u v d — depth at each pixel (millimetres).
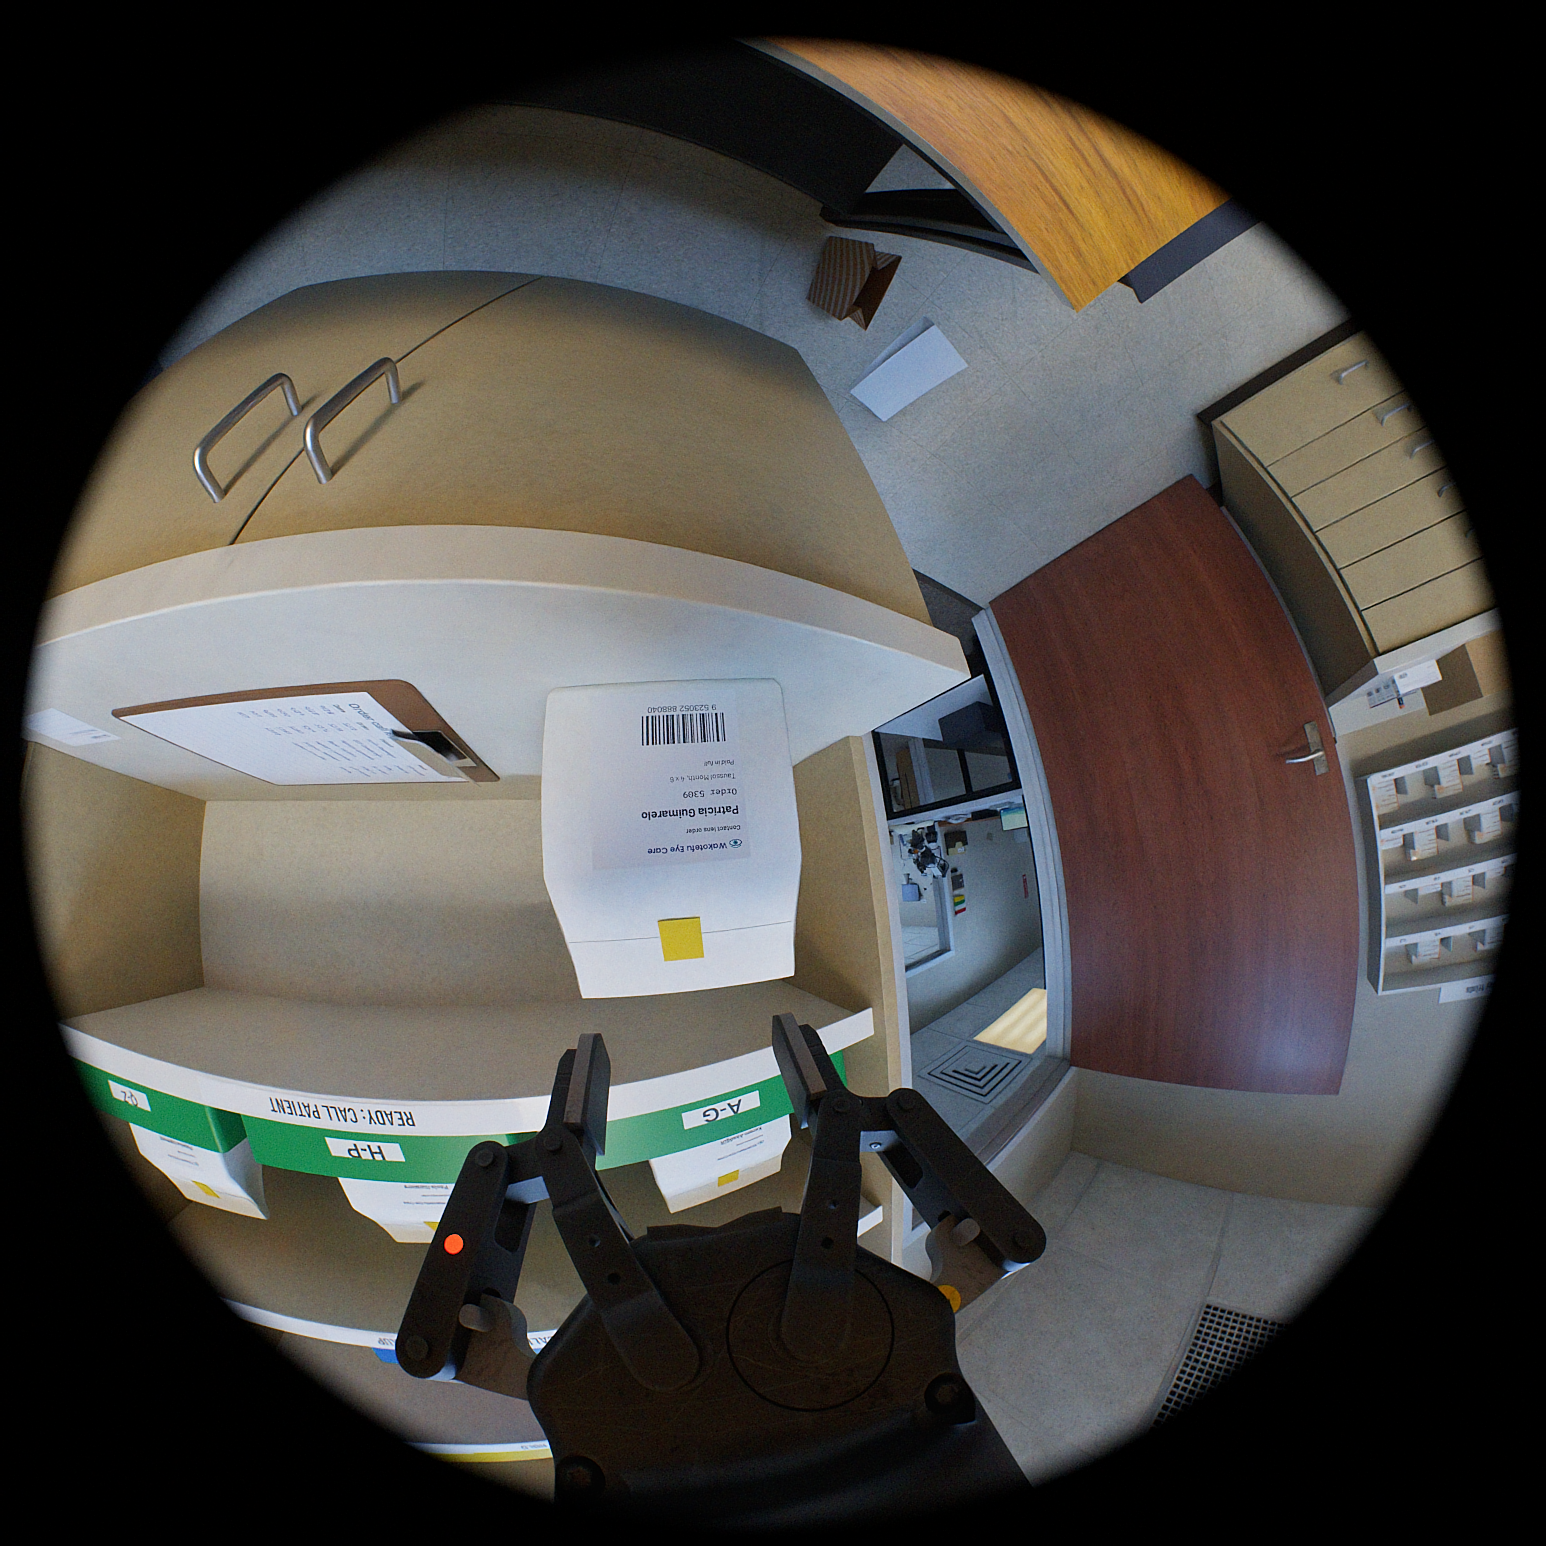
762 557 194
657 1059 264
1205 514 530
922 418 625
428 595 101
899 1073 286
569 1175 52
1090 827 1058
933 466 770
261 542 52
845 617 190
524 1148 58
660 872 183
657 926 191
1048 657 1181
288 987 211
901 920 6972
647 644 171
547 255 185
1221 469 395
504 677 171
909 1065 627
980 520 955
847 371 518
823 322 405
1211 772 671
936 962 2856
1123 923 912
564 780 182
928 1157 60
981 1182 50
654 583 140
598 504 153
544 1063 239
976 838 3518
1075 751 1112
